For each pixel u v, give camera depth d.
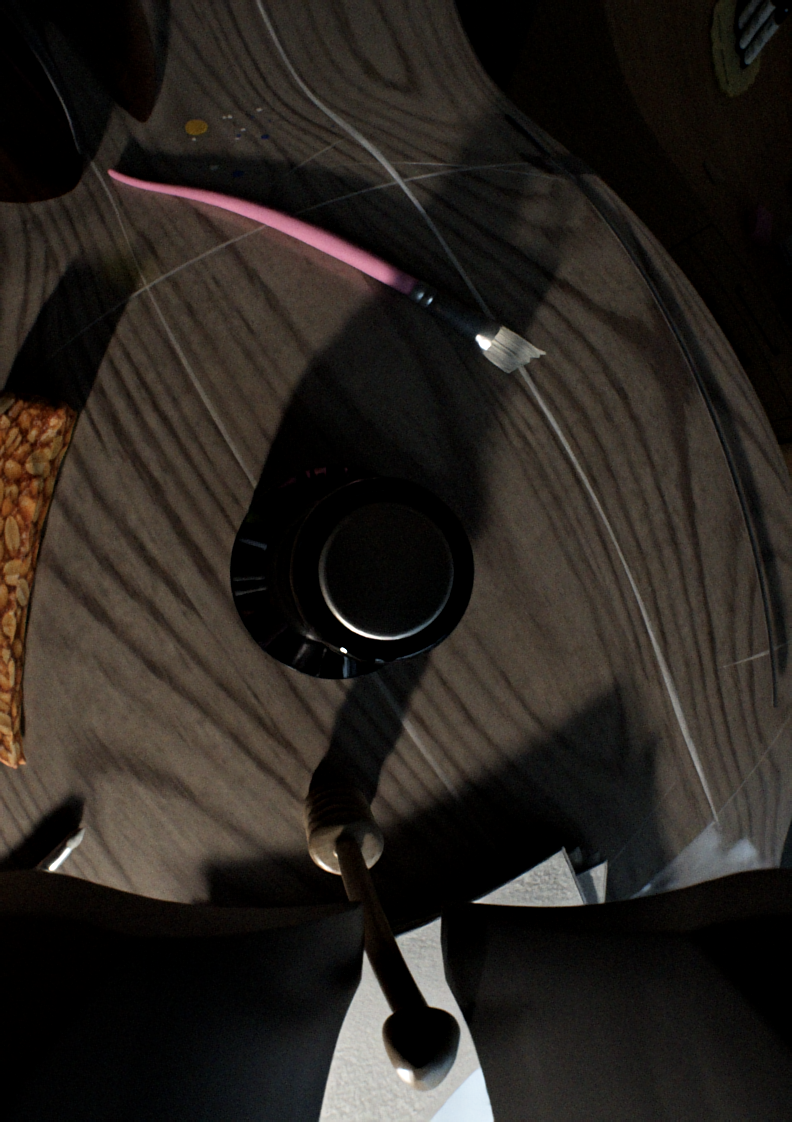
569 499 0.172
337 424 0.156
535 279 0.173
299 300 0.154
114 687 0.138
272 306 0.152
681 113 0.682
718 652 0.187
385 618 0.079
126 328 0.140
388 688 0.157
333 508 0.079
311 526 0.078
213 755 0.145
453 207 0.166
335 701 0.153
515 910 0.055
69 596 0.136
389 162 0.160
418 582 0.080
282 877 0.147
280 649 0.137
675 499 0.183
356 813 0.129
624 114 0.676
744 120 0.723
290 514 0.134
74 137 0.118
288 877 0.148
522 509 0.168
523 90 0.789
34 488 0.120
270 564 0.131
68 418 0.128
